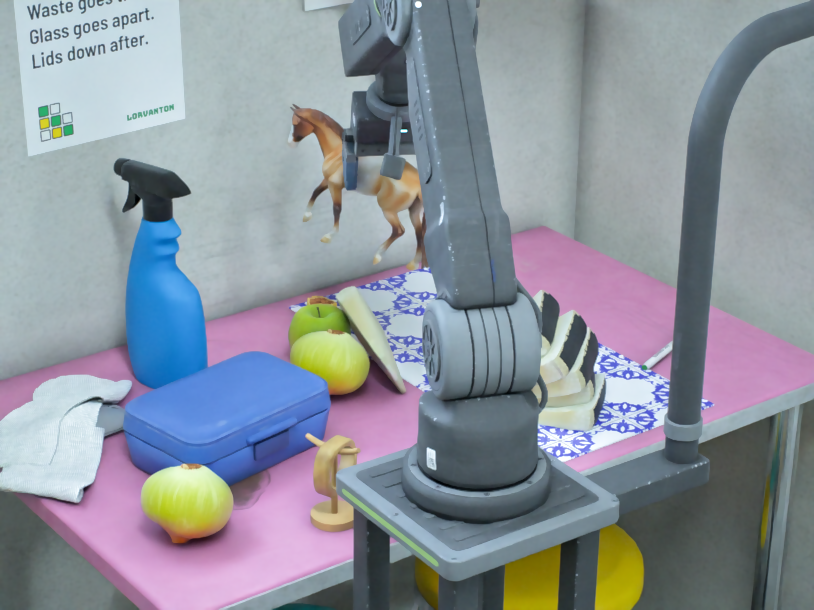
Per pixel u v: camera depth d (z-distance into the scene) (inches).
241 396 82.99
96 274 92.06
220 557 76.70
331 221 99.67
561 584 69.54
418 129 67.82
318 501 80.77
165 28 89.63
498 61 102.80
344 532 78.54
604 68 105.22
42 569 96.15
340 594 109.47
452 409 65.73
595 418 86.39
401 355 93.28
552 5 103.75
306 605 94.52
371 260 102.24
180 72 90.96
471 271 64.92
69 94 87.77
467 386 65.07
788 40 68.20
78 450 83.72
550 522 66.52
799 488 100.80
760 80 95.95
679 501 109.01
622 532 101.19
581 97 107.38
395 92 82.50
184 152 92.70
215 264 96.12
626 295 100.18
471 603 65.99
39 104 87.01
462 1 67.60
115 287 92.98
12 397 89.01
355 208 100.34
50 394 89.04
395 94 82.50
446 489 66.50
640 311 98.39
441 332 64.63
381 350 89.08
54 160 88.51
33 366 91.69
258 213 96.65
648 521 111.72
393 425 86.95
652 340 95.30
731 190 99.53
